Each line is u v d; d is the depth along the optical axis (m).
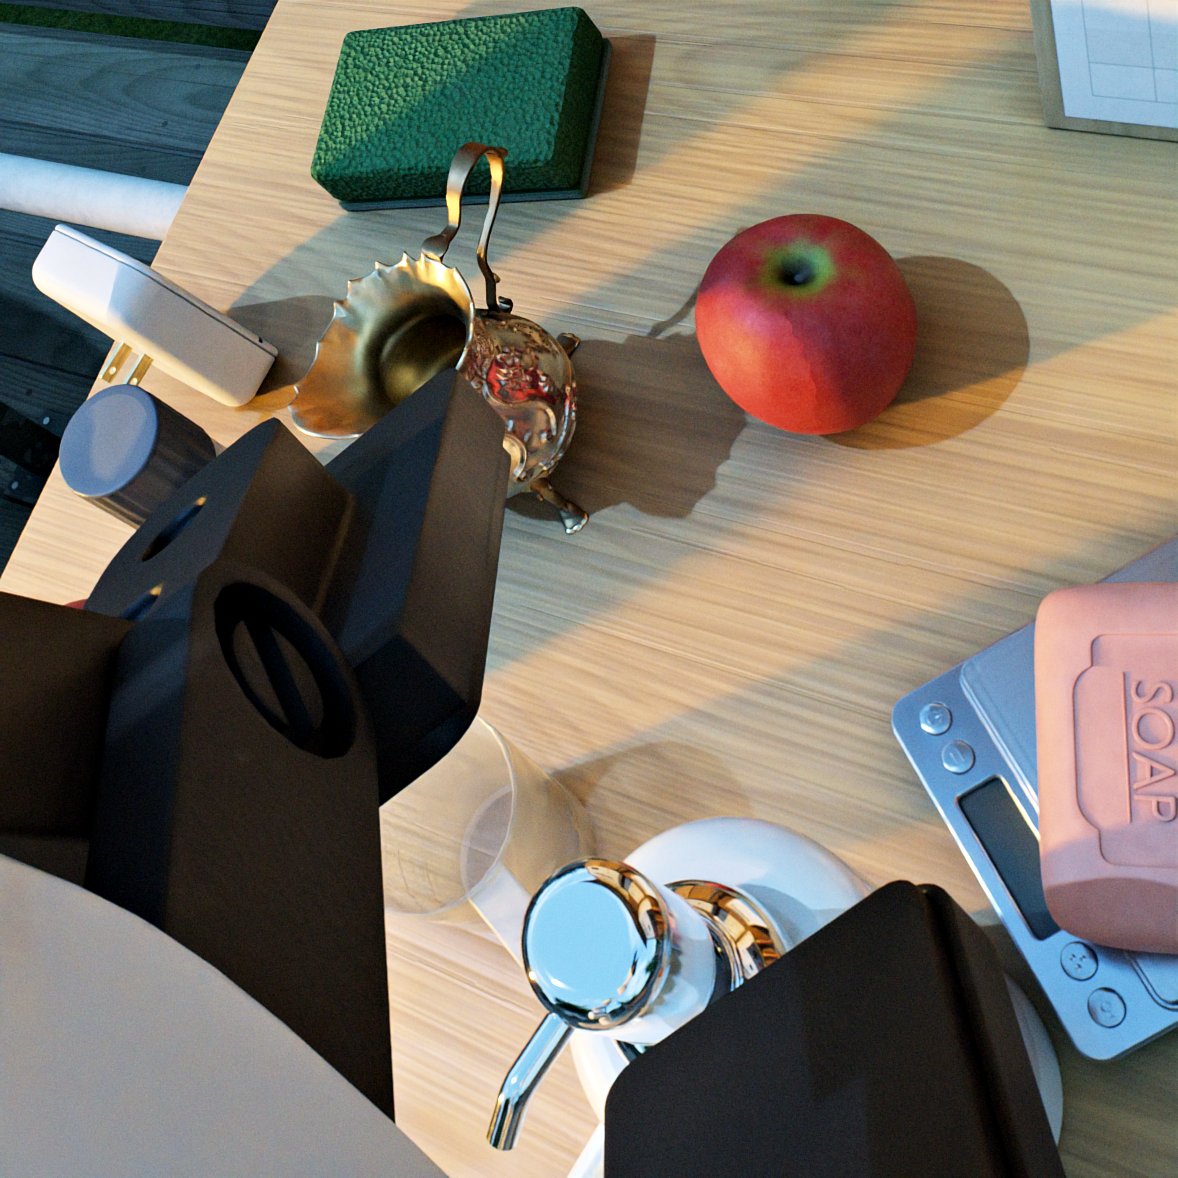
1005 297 0.606
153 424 0.620
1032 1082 0.119
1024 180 0.625
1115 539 0.551
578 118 0.704
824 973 0.132
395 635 0.092
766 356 0.566
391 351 0.628
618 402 0.654
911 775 0.543
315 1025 0.069
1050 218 0.613
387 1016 0.073
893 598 0.573
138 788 0.075
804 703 0.569
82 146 2.173
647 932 0.333
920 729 0.536
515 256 0.708
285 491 0.112
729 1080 0.130
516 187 0.709
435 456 0.113
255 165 0.799
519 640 0.625
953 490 0.581
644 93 0.720
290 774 0.080
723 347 0.578
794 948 0.137
